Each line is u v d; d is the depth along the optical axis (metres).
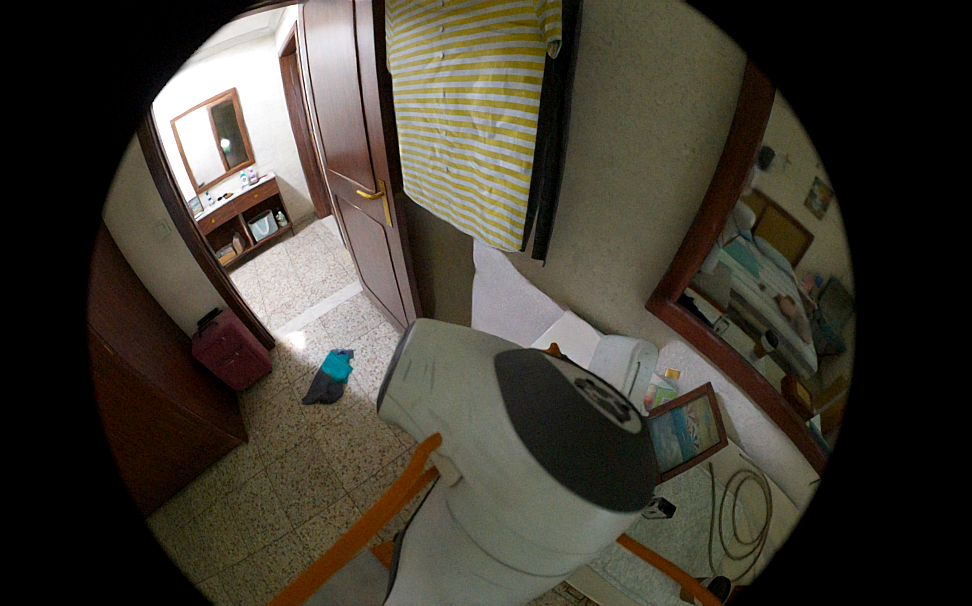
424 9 0.234
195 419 0.741
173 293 0.808
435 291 1.241
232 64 0.918
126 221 0.410
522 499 0.072
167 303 0.793
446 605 0.078
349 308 1.803
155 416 0.537
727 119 0.171
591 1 0.169
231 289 1.123
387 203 0.786
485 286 0.899
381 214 0.880
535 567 0.068
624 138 0.321
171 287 0.785
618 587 0.234
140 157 0.330
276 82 1.416
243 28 0.629
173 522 0.570
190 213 0.764
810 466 0.176
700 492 0.318
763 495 0.259
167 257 0.703
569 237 0.537
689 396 0.387
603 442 0.075
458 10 0.209
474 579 0.076
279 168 2.108
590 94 0.309
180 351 0.834
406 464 1.148
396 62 0.369
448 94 0.345
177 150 1.054
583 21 0.210
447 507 0.095
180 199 0.650
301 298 1.871
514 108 0.286
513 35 0.201
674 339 0.448
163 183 0.508
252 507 0.860
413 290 1.085
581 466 0.070
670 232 0.355
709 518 0.275
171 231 0.667
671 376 0.413
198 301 0.965
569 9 0.172
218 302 1.079
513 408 0.096
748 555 0.175
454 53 0.277
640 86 0.240
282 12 0.664
